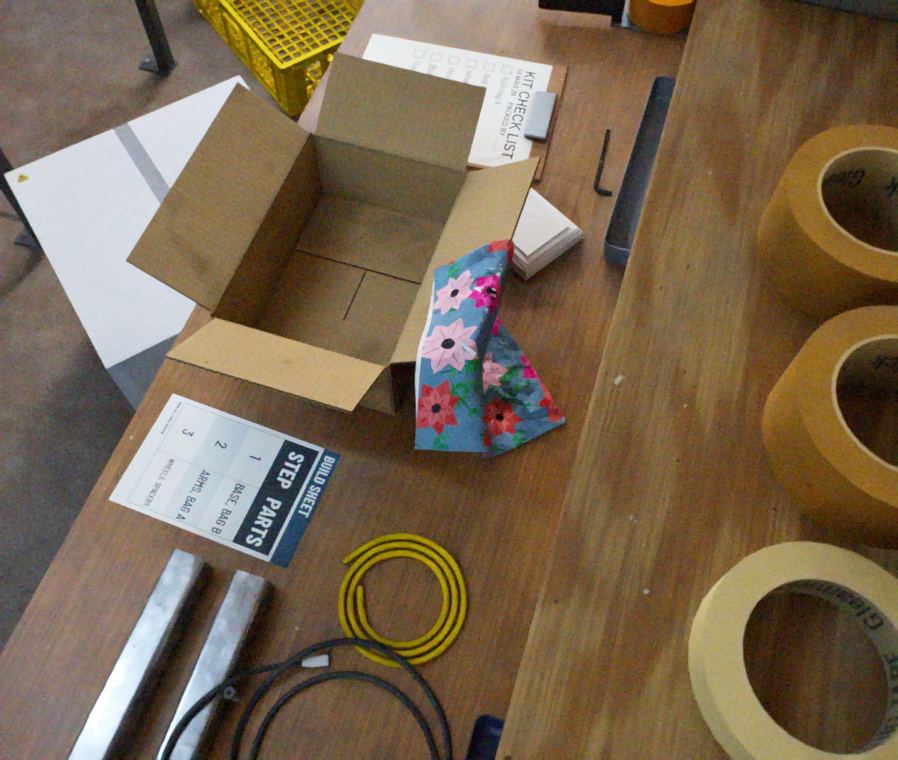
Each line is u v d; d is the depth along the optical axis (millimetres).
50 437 1941
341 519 913
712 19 618
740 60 598
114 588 873
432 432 826
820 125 568
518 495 929
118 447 950
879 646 401
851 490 396
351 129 1026
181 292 888
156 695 824
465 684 833
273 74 2371
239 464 941
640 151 1174
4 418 1963
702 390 469
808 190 477
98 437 1943
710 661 376
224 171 952
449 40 1280
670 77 1191
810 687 394
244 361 833
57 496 1873
